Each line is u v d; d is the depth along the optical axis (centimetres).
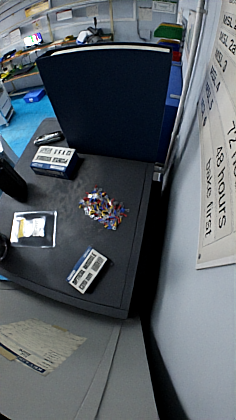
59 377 10.0
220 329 10.0
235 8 6.3
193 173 29.9
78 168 48.3
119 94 29.6
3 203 44.3
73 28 179.2
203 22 21.7
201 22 20.8
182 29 58.9
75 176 47.2
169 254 39.6
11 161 131.6
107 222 41.4
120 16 158.6
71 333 22.8
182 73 62.3
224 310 10.6
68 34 190.8
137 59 22.0
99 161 49.1
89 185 46.1
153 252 80.8
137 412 6.6
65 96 31.0
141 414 6.3
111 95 30.1
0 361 7.8
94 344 21.0
